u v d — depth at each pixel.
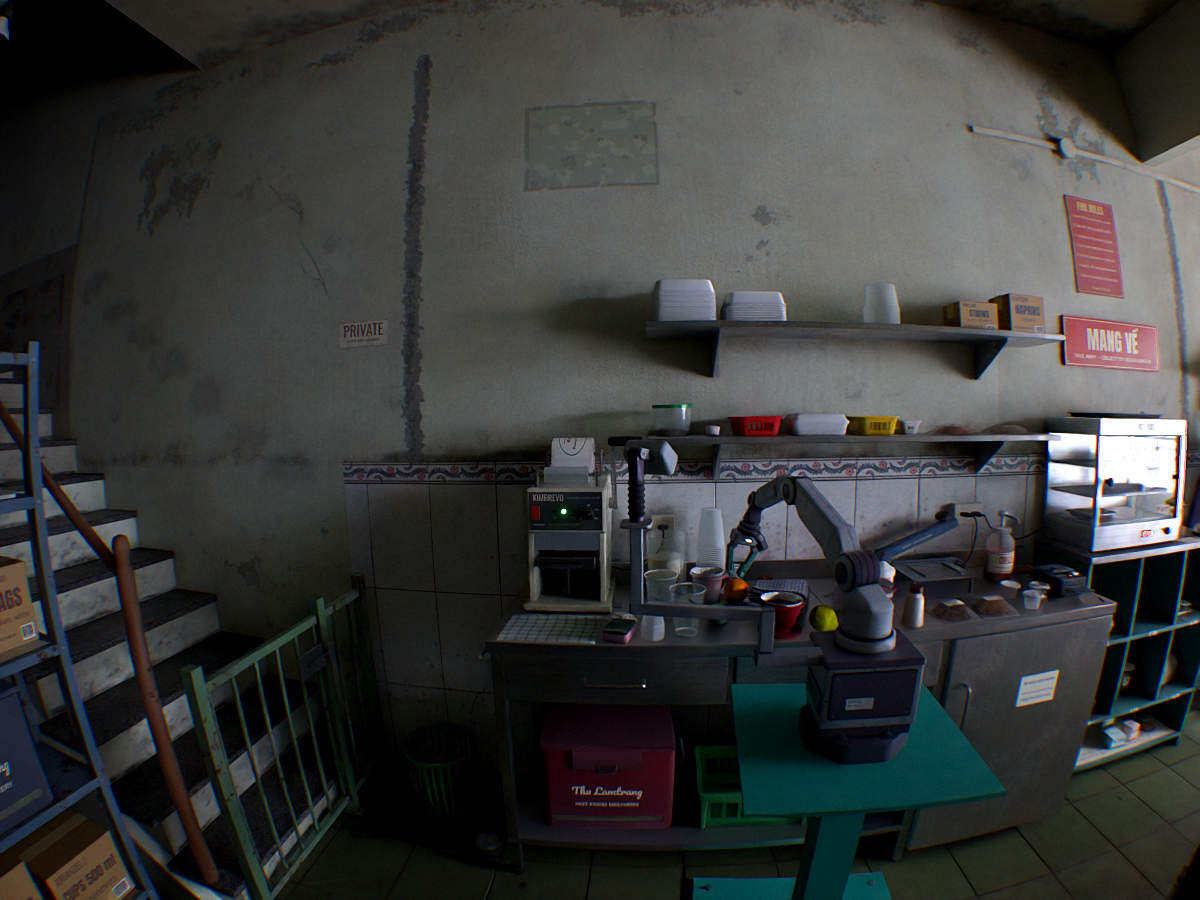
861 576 0.978
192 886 1.053
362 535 1.953
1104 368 1.641
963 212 1.671
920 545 1.674
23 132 2.072
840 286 1.740
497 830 1.647
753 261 1.764
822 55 1.680
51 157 2.045
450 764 1.620
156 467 2.041
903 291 1.718
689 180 1.765
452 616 1.939
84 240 2.033
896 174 1.689
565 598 1.615
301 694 1.909
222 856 1.140
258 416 1.969
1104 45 1.463
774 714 1.112
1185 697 1.367
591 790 1.459
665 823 1.456
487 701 1.950
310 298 1.918
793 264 1.751
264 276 1.933
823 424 1.588
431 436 1.903
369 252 1.885
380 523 1.943
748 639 1.322
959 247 1.683
